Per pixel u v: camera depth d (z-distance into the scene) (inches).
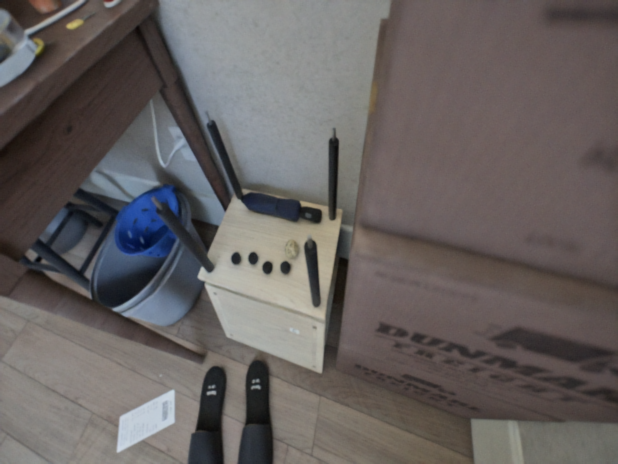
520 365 10.56
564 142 3.94
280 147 25.92
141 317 30.90
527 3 2.93
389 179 5.78
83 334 36.51
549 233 5.42
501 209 5.36
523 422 20.43
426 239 7.06
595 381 9.44
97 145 16.43
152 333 23.24
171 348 26.26
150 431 29.68
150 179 40.23
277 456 27.32
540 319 7.13
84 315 16.78
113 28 15.42
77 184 15.58
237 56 20.00
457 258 6.89
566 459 16.41
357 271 8.30
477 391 16.59
